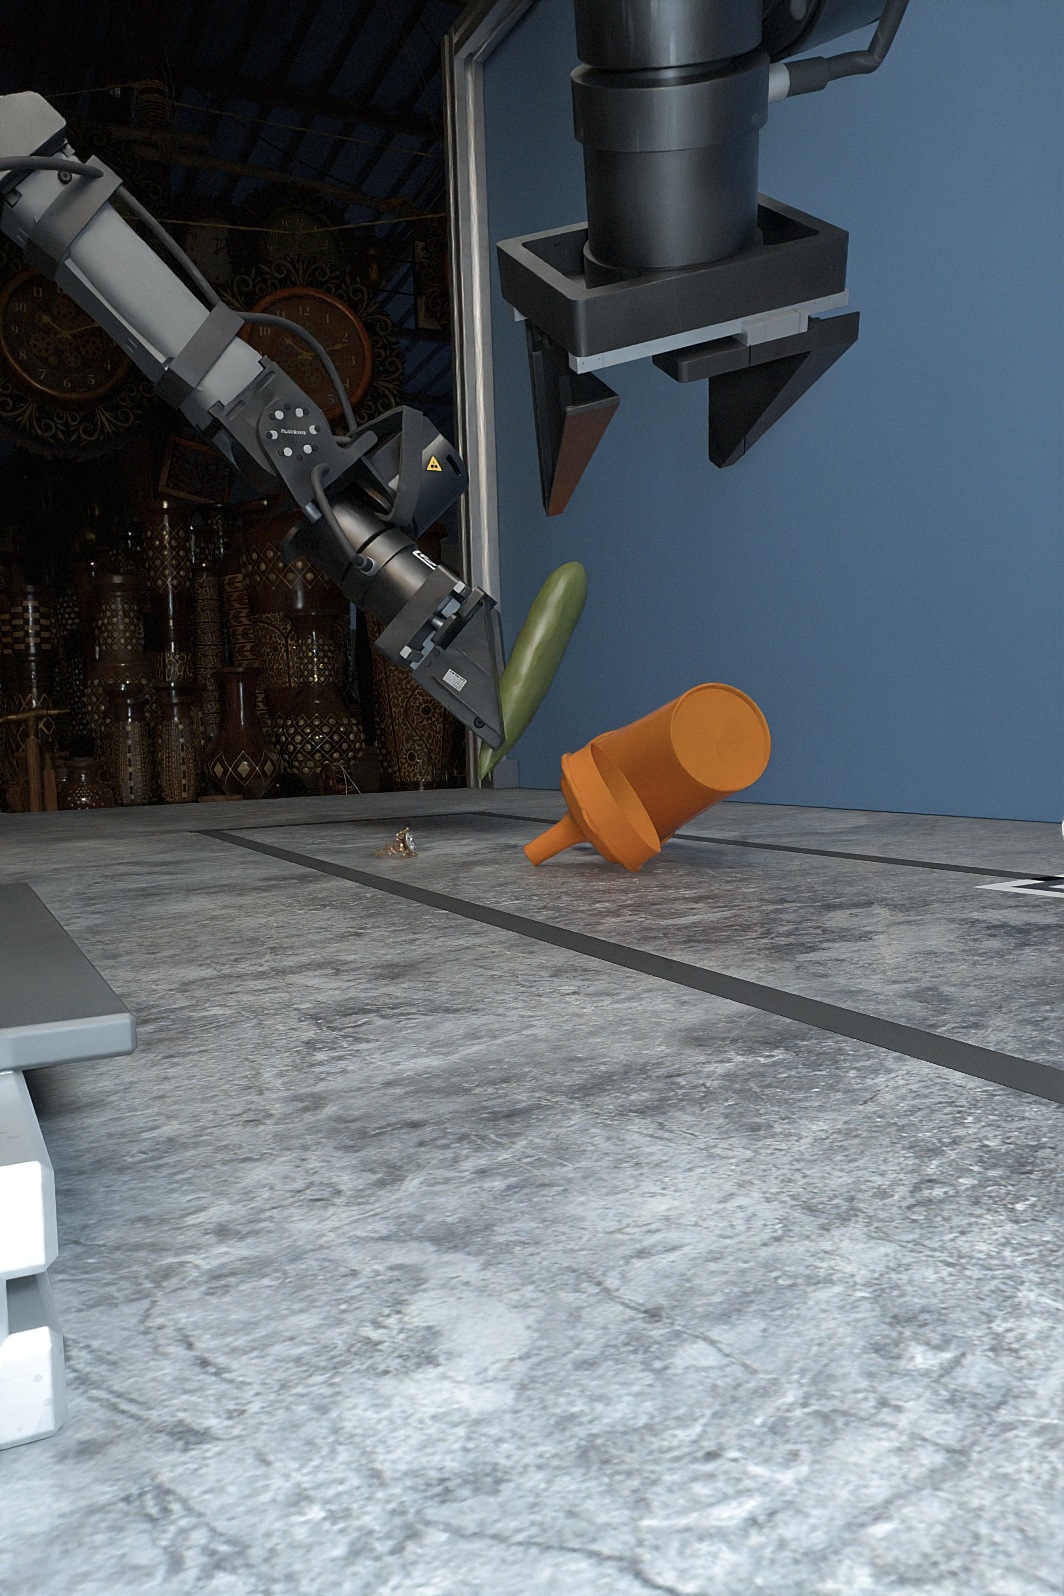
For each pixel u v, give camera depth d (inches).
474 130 59.20
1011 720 32.75
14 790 107.87
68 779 96.32
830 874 22.77
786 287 15.63
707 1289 6.25
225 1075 10.52
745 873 23.33
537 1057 10.77
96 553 154.09
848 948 15.39
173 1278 6.58
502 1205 7.45
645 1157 8.19
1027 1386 5.26
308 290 125.65
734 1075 10.02
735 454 19.51
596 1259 6.65
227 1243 7.02
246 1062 10.92
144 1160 8.45
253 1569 4.26
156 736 106.56
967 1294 6.11
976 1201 7.27
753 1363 5.52
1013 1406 5.11
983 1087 9.49
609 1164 8.08
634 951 15.62
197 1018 12.70
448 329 153.88
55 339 126.02
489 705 32.69
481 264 59.56
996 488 32.79
